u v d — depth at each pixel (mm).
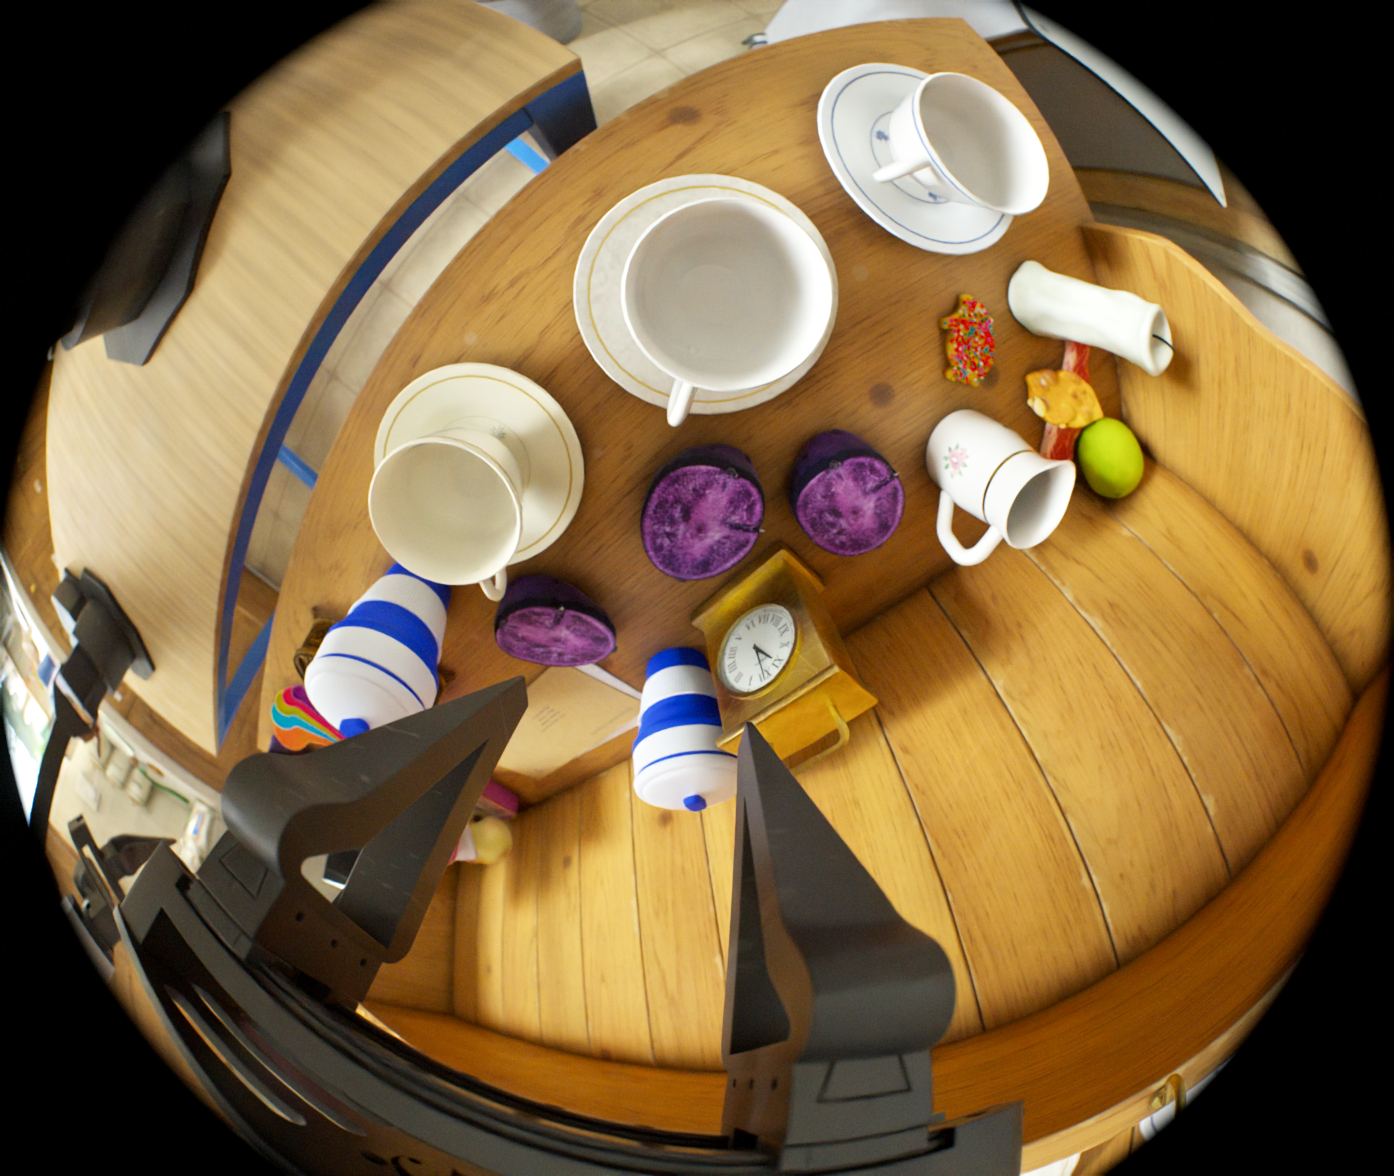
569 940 387
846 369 227
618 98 440
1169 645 176
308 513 232
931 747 283
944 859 230
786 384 217
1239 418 94
